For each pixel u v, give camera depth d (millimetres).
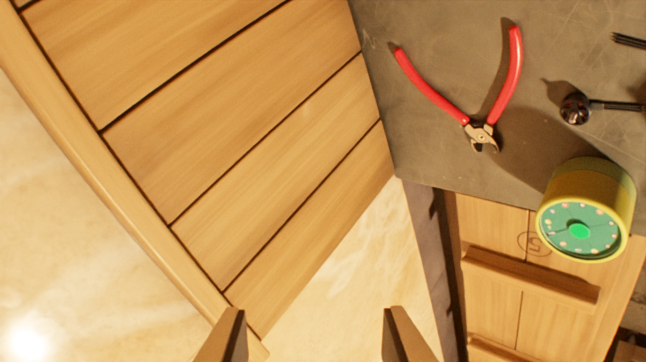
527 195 453
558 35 313
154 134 294
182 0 286
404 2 386
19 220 243
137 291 321
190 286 325
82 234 278
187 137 316
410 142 516
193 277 326
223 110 336
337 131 455
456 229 741
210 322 367
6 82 220
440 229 768
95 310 296
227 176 354
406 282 704
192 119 316
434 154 504
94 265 289
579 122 339
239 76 340
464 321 955
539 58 338
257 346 401
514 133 409
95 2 240
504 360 769
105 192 257
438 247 780
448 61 402
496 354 783
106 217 290
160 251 298
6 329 245
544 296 559
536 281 562
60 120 226
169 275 314
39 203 251
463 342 1087
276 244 418
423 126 484
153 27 275
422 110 468
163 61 287
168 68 291
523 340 735
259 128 369
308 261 464
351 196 500
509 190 465
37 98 213
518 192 458
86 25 240
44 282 262
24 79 205
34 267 255
